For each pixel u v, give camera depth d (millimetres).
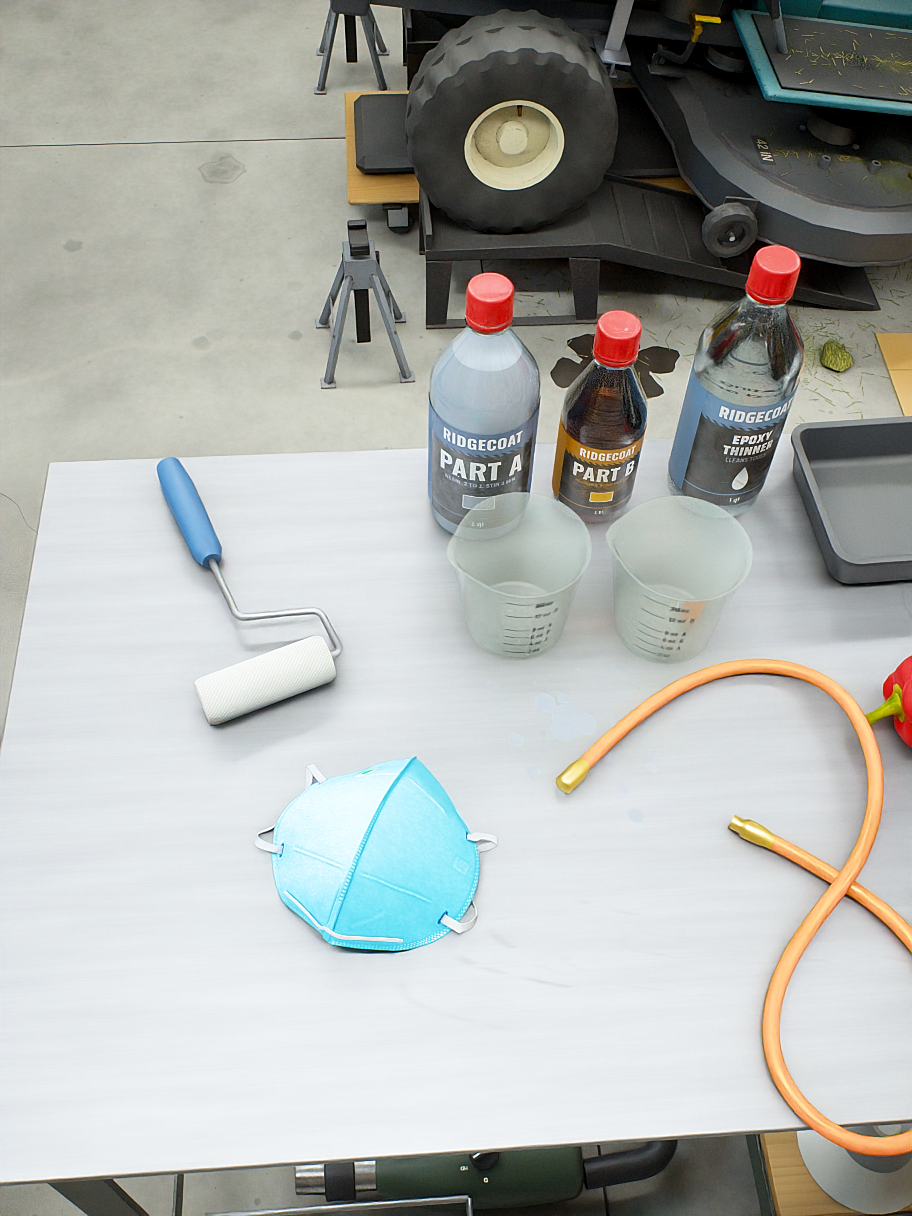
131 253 2498
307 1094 765
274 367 2305
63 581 1000
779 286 873
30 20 3027
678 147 2348
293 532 1035
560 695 941
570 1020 795
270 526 1038
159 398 2252
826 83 2083
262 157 2702
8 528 2063
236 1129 752
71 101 2820
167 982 805
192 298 2419
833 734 926
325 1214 1448
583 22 2213
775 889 851
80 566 1010
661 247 2312
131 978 807
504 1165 1388
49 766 899
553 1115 760
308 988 804
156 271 2466
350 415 2233
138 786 890
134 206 2591
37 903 836
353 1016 794
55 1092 763
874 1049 787
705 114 2290
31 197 2604
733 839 873
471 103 2047
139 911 834
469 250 2239
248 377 2288
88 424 2209
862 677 957
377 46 2981
